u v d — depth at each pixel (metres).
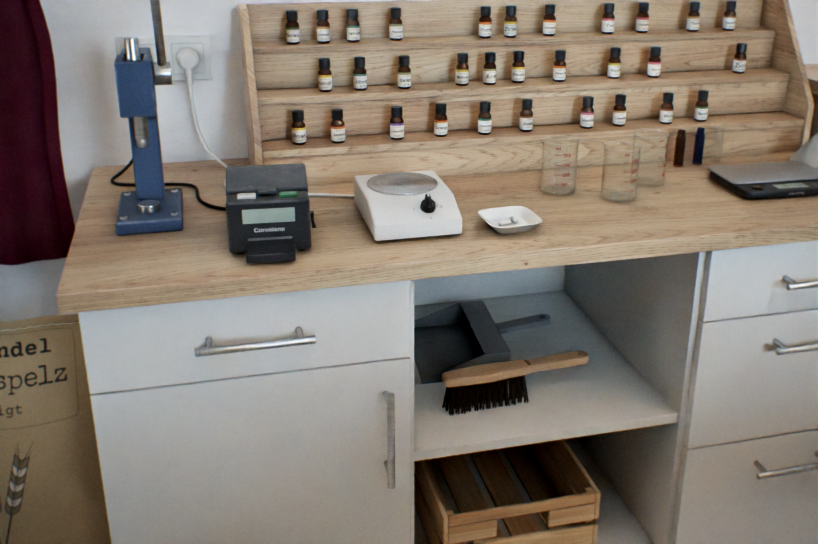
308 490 1.463
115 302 1.252
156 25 1.373
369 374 1.418
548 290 2.121
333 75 1.761
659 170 1.791
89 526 1.783
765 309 1.577
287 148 1.649
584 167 1.803
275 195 1.358
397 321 1.399
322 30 1.733
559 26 1.907
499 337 1.792
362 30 1.803
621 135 1.805
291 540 1.488
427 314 2.001
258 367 1.365
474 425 1.596
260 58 1.714
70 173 1.775
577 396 1.690
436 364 1.792
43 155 1.706
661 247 1.453
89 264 1.324
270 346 1.309
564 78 1.830
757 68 2.049
